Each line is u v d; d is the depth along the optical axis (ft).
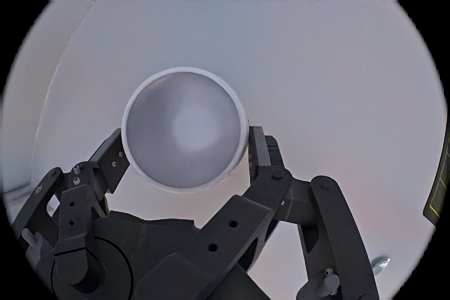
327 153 0.576
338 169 0.580
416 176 0.587
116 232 0.180
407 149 0.577
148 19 0.540
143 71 0.555
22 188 0.515
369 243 0.607
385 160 0.579
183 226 0.197
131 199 0.585
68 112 0.562
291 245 0.600
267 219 0.193
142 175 0.330
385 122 0.568
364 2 0.527
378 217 0.598
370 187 0.587
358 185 0.585
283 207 0.248
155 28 0.543
